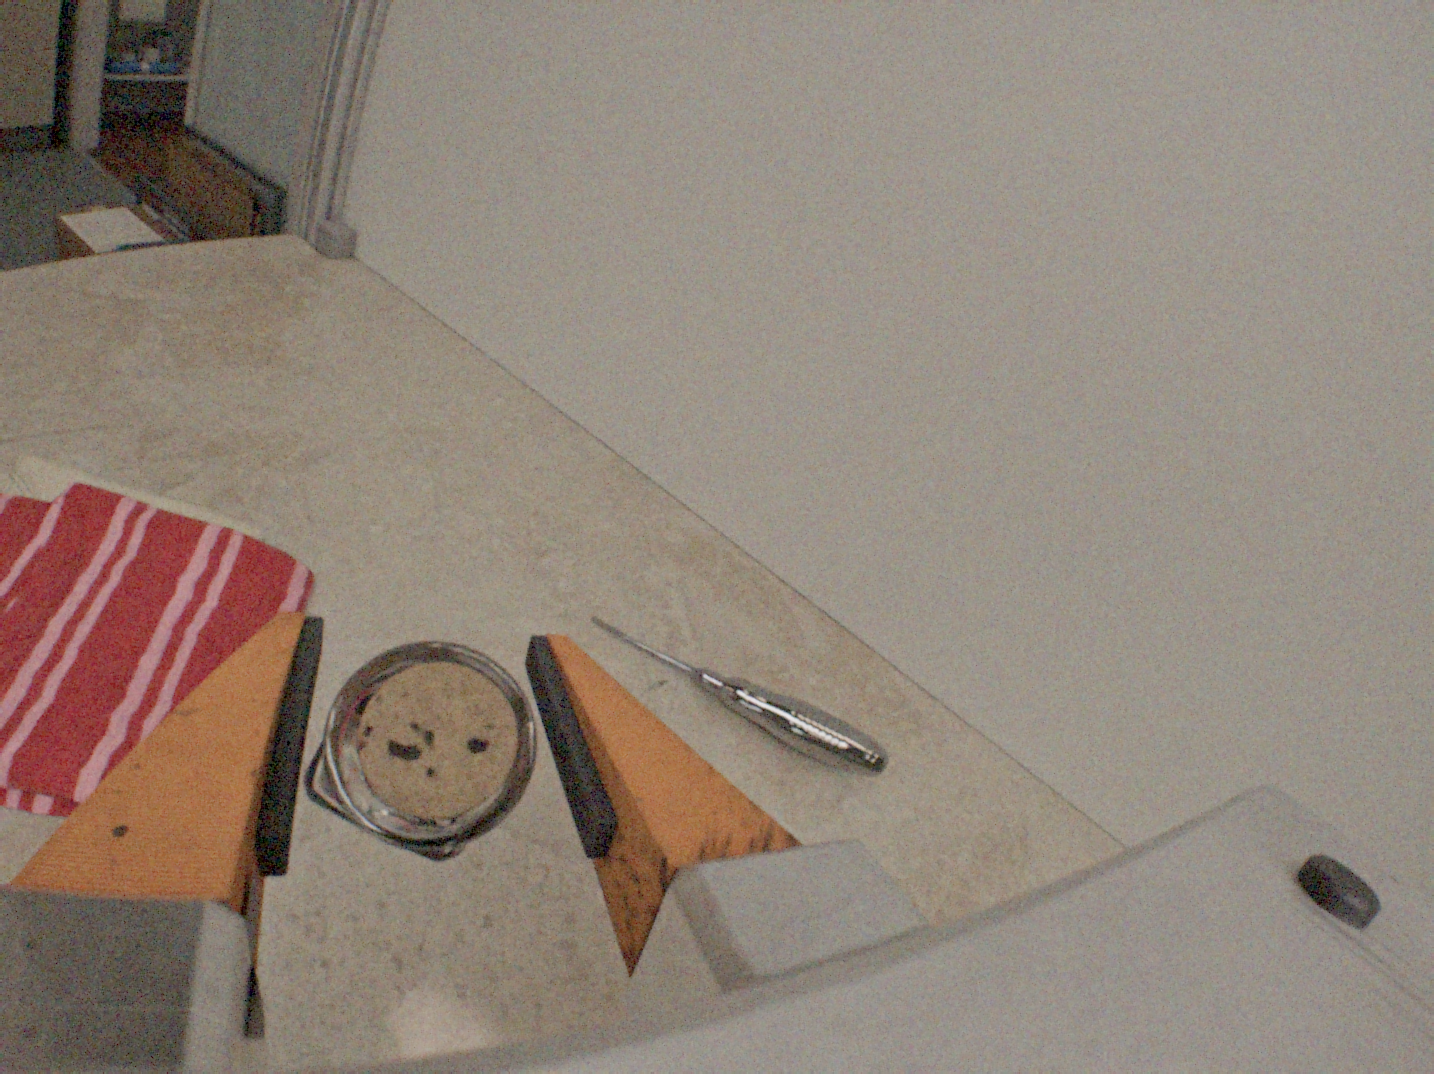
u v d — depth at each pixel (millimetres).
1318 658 336
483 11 376
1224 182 260
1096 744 432
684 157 375
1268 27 214
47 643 182
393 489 358
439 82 416
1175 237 284
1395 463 273
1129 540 364
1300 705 352
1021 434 367
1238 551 336
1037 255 319
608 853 51
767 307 399
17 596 188
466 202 456
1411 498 275
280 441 338
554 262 449
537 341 487
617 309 445
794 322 396
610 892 50
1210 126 251
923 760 418
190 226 1534
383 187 483
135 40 2025
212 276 410
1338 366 270
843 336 387
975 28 277
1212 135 252
